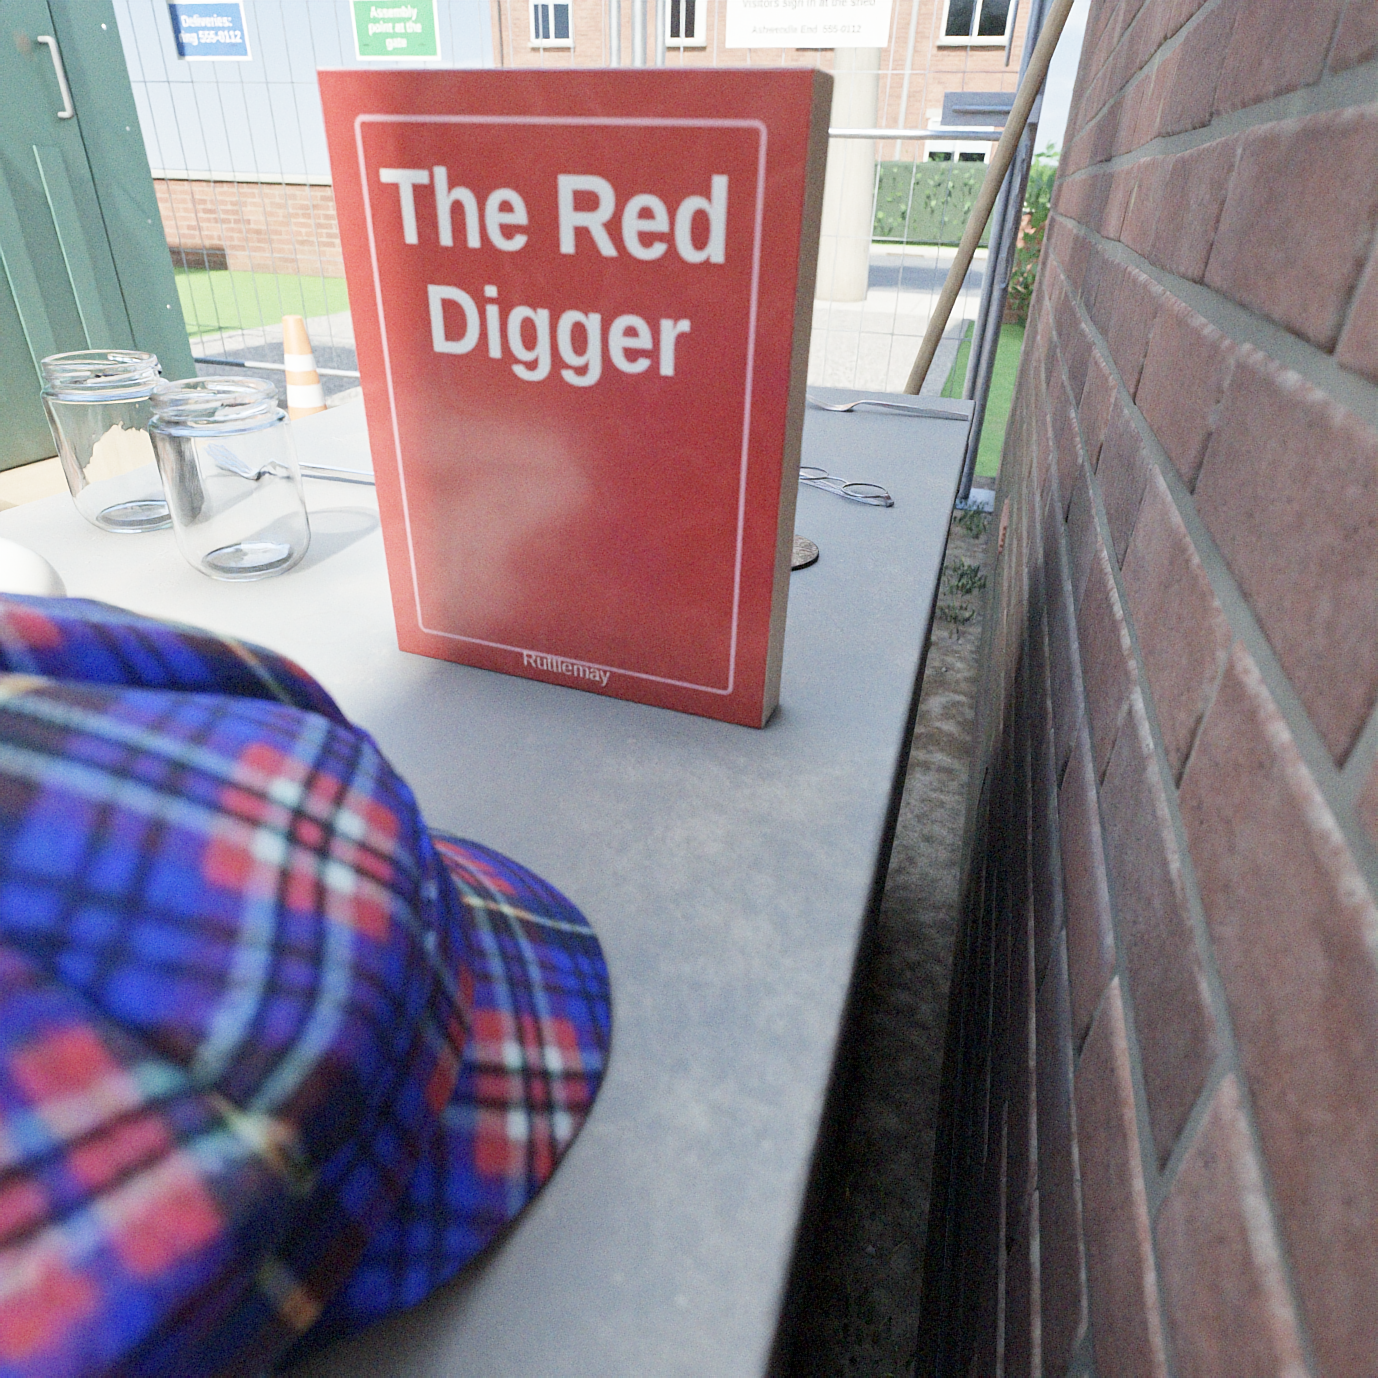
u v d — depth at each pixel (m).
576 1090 0.232
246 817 0.167
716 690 0.400
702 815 0.346
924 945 1.213
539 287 0.345
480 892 0.262
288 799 0.177
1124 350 0.651
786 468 0.348
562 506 0.385
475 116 0.325
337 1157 0.167
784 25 2.517
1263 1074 0.213
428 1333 0.189
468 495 0.400
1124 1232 0.297
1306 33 0.343
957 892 1.306
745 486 0.352
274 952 0.153
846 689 0.437
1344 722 0.210
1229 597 0.316
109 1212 0.123
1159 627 0.398
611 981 0.273
